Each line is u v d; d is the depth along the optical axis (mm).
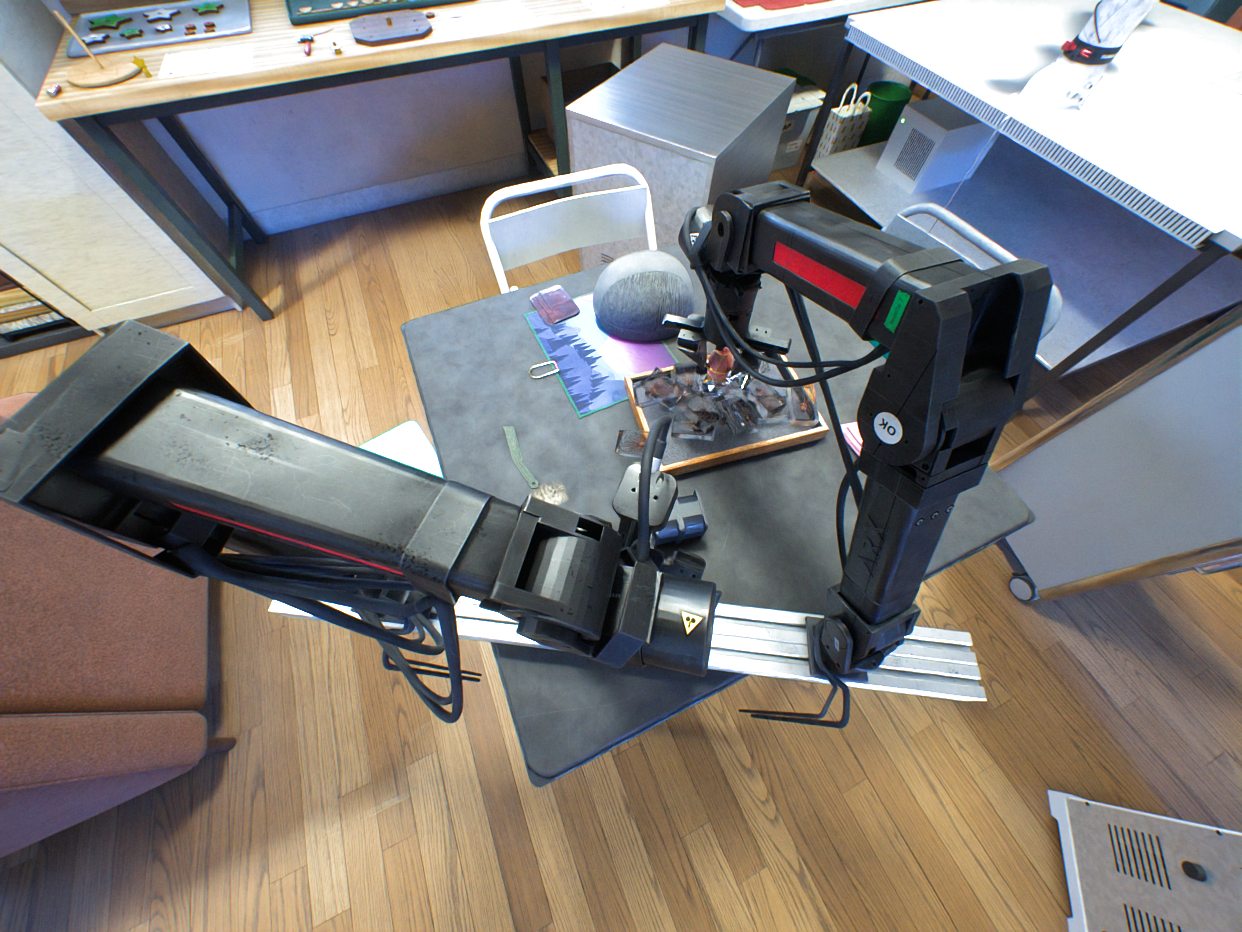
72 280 1576
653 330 833
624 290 786
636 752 1136
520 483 709
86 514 201
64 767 739
